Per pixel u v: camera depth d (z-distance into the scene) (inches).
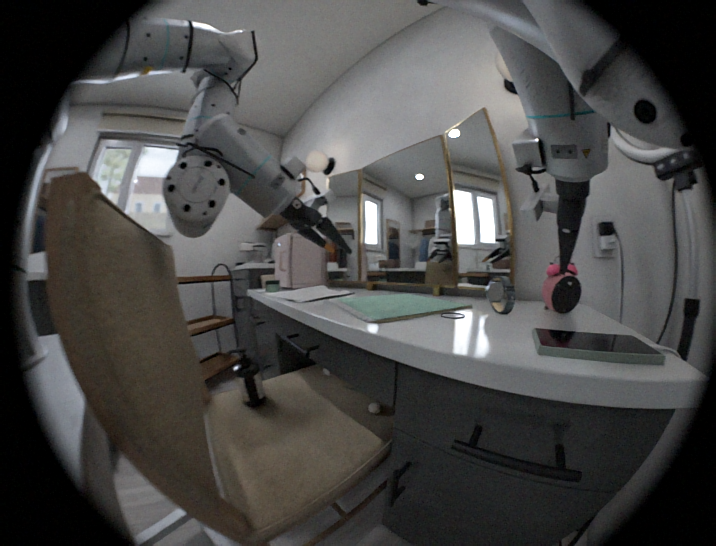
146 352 3.83
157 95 20.17
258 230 67.24
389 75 26.50
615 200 7.93
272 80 35.95
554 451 3.35
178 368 7.04
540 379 4.04
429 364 7.07
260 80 34.52
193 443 4.33
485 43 11.81
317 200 14.22
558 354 4.42
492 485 4.77
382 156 30.14
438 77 19.68
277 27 17.18
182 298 46.43
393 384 9.38
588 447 2.34
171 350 6.80
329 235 14.20
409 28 19.69
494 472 4.93
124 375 2.31
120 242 3.06
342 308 15.66
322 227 13.39
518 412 4.88
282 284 32.28
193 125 7.21
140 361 3.28
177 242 44.17
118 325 2.60
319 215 13.29
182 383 6.67
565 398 3.29
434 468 7.24
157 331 5.27
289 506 5.57
